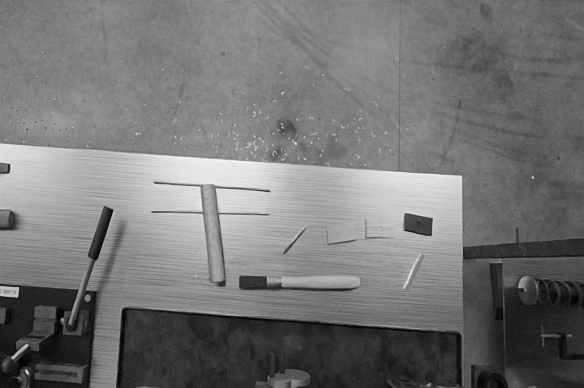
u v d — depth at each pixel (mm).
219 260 678
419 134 1651
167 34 1702
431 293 700
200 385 684
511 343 1364
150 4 1716
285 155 1646
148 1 1717
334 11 1708
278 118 1662
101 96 1676
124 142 1655
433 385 605
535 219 1613
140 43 1698
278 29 1701
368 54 1687
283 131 1656
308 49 1691
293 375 596
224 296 702
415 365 685
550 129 1650
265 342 690
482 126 1653
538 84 1669
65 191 722
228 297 701
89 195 721
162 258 709
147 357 689
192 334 692
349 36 1696
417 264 697
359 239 710
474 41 1690
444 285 701
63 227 716
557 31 1692
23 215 718
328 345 689
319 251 709
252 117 1663
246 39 1697
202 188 685
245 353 689
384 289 701
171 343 691
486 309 1578
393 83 1674
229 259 708
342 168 723
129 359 689
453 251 707
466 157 1640
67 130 1662
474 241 1605
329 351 688
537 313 1374
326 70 1681
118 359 674
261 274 705
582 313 1373
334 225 707
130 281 705
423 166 1637
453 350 687
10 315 692
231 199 719
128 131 1660
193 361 688
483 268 1594
